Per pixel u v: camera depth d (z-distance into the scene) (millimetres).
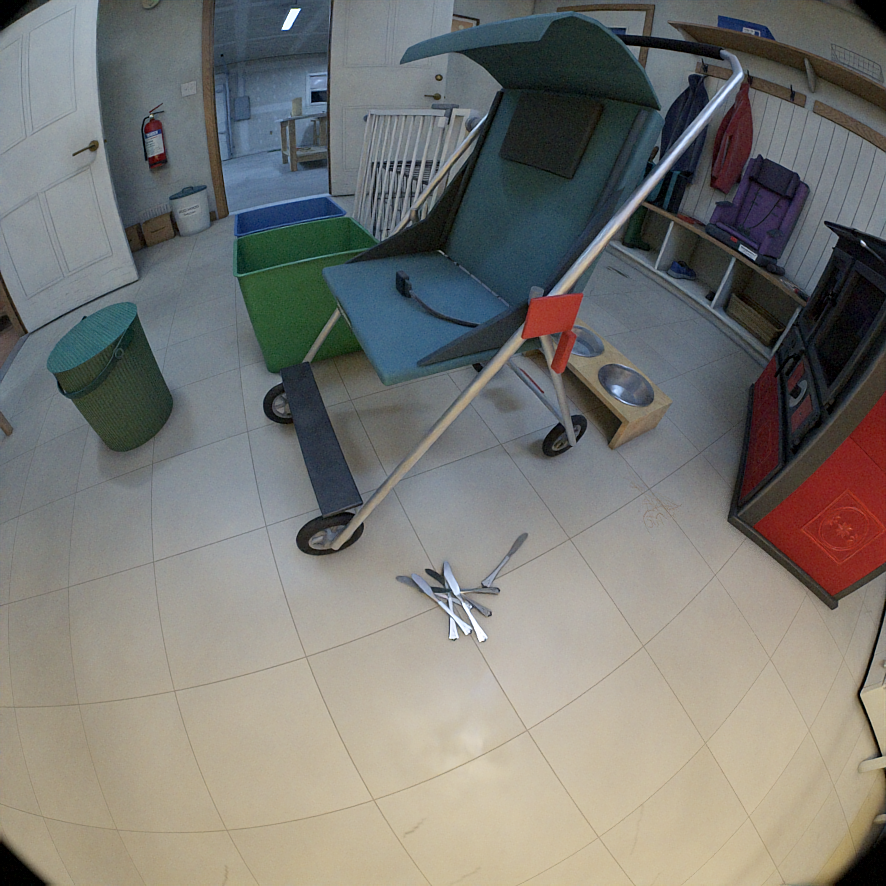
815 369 651
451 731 508
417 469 884
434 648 614
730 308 1565
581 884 263
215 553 684
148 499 740
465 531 785
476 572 724
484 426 993
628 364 1059
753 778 348
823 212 958
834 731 341
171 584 617
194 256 1767
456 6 1582
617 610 673
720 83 1039
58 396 938
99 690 410
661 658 594
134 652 496
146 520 702
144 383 784
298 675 549
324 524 624
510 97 498
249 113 5680
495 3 1607
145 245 2039
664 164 333
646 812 362
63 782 207
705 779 385
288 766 426
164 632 545
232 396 998
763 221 1263
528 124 473
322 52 5222
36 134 551
